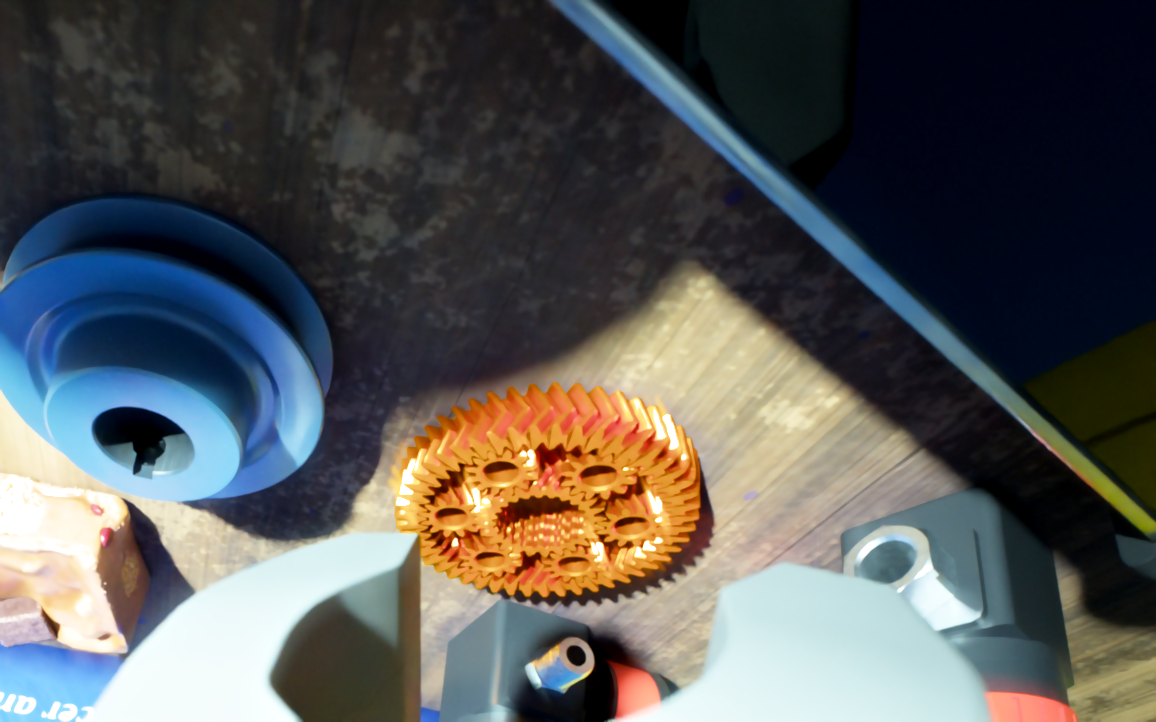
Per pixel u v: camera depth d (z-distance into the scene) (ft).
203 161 0.556
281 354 0.620
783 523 0.781
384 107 0.508
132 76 0.515
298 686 0.367
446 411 0.722
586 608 0.961
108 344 0.609
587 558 0.808
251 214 0.585
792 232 0.536
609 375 0.660
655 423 0.680
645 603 0.934
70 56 0.510
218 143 0.544
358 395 0.722
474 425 0.701
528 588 0.870
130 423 0.708
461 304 0.624
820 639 0.323
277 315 0.596
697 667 1.040
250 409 0.667
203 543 0.967
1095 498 0.694
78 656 1.279
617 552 0.829
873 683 0.289
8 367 0.678
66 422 0.659
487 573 0.857
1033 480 0.687
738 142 0.376
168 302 0.604
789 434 0.685
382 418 0.742
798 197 0.394
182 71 0.508
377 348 0.673
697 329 0.611
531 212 0.552
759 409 0.667
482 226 0.566
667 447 0.688
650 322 0.612
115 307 0.616
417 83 0.493
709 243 0.551
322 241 0.595
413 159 0.533
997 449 0.665
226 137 0.539
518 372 0.672
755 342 0.613
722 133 0.374
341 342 0.673
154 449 0.720
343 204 0.568
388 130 0.519
